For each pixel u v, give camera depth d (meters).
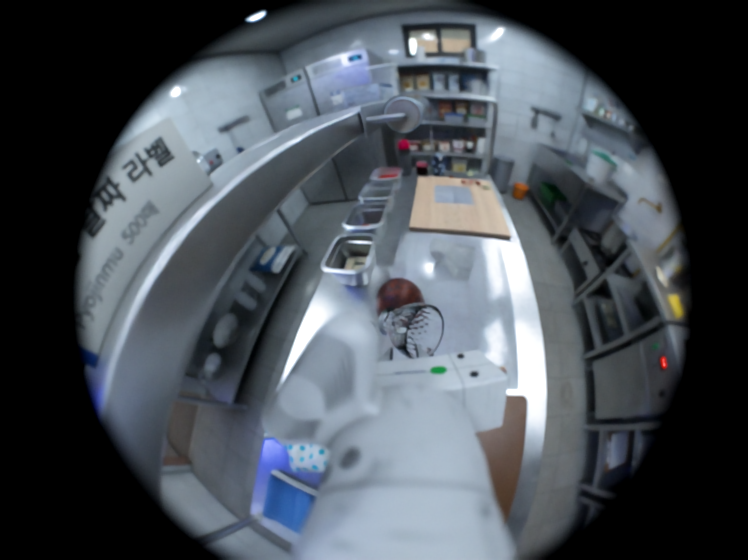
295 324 1.588
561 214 1.515
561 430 0.772
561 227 1.401
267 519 0.233
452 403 0.077
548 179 1.967
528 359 0.395
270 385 1.308
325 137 0.111
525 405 0.328
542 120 1.277
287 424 0.072
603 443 0.475
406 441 0.050
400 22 0.670
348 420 0.069
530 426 0.307
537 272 1.480
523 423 0.307
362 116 0.152
